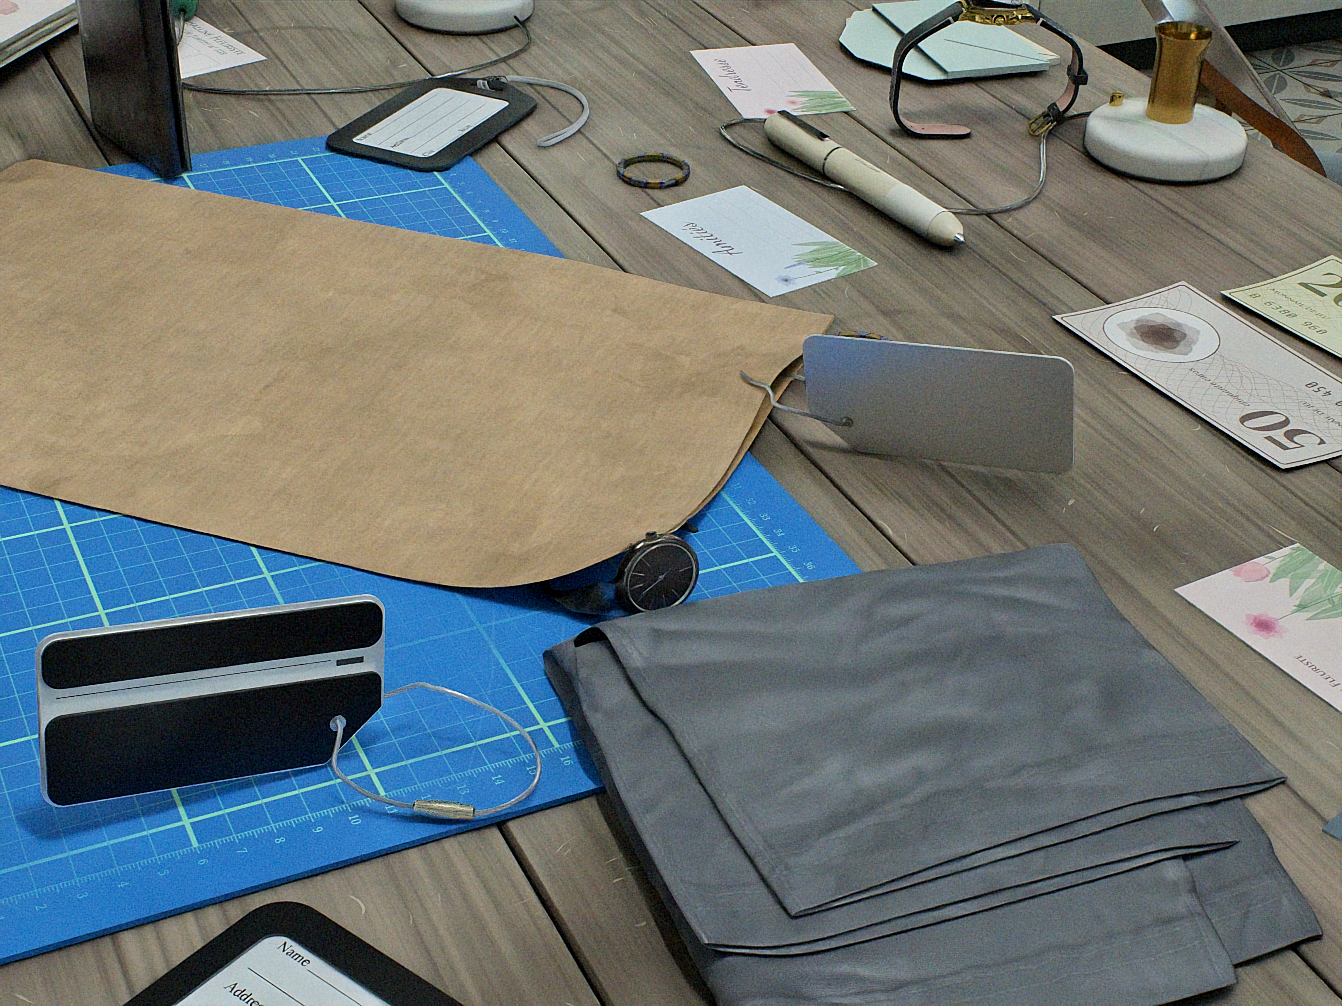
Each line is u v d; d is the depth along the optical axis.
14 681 0.574
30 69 0.966
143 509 0.646
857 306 0.789
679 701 0.562
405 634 0.598
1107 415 0.724
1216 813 0.544
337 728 0.540
